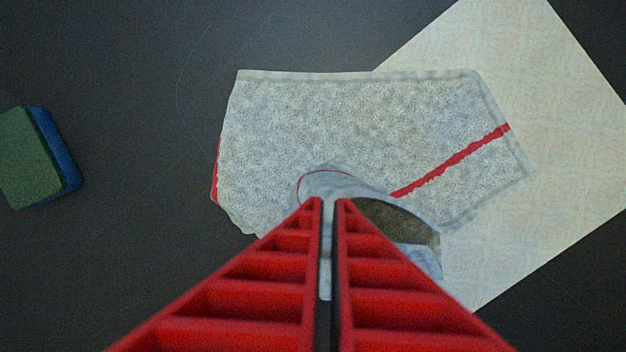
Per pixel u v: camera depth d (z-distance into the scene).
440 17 0.350
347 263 0.094
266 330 0.072
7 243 0.414
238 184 0.365
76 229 0.406
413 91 0.356
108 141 0.392
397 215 0.368
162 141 0.388
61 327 0.421
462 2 0.347
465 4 0.347
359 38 0.361
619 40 0.344
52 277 0.415
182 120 0.383
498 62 0.351
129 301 0.411
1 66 0.391
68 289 0.415
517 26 0.346
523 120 0.355
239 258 0.094
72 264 0.411
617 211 0.358
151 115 0.385
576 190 0.359
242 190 0.364
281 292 0.084
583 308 0.376
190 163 0.388
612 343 0.377
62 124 0.393
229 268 0.090
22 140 0.365
